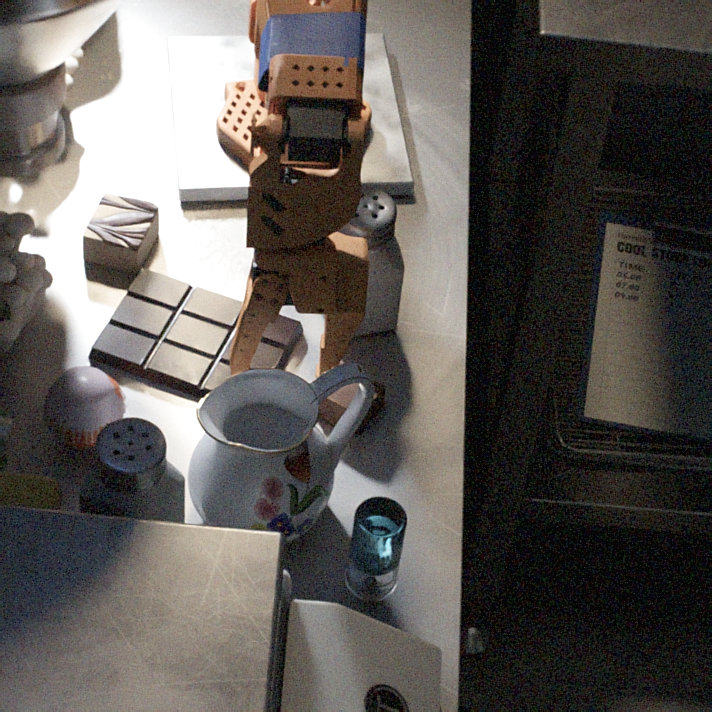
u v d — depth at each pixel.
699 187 2.229
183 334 1.195
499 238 2.143
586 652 2.113
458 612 1.083
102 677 0.922
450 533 1.120
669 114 2.217
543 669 2.094
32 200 1.278
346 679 0.966
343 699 0.957
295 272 1.048
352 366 1.062
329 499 1.106
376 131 1.330
